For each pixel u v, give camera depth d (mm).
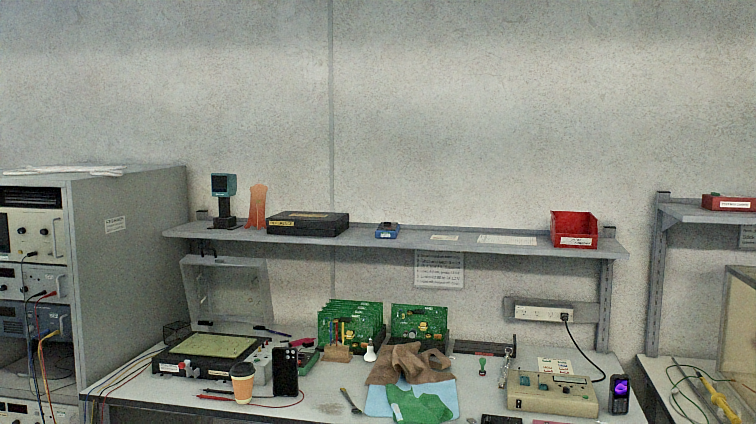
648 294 2205
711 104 2064
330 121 2374
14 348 2355
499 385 1935
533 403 1759
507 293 2322
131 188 2150
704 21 2031
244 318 2257
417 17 2241
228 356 2012
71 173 2093
